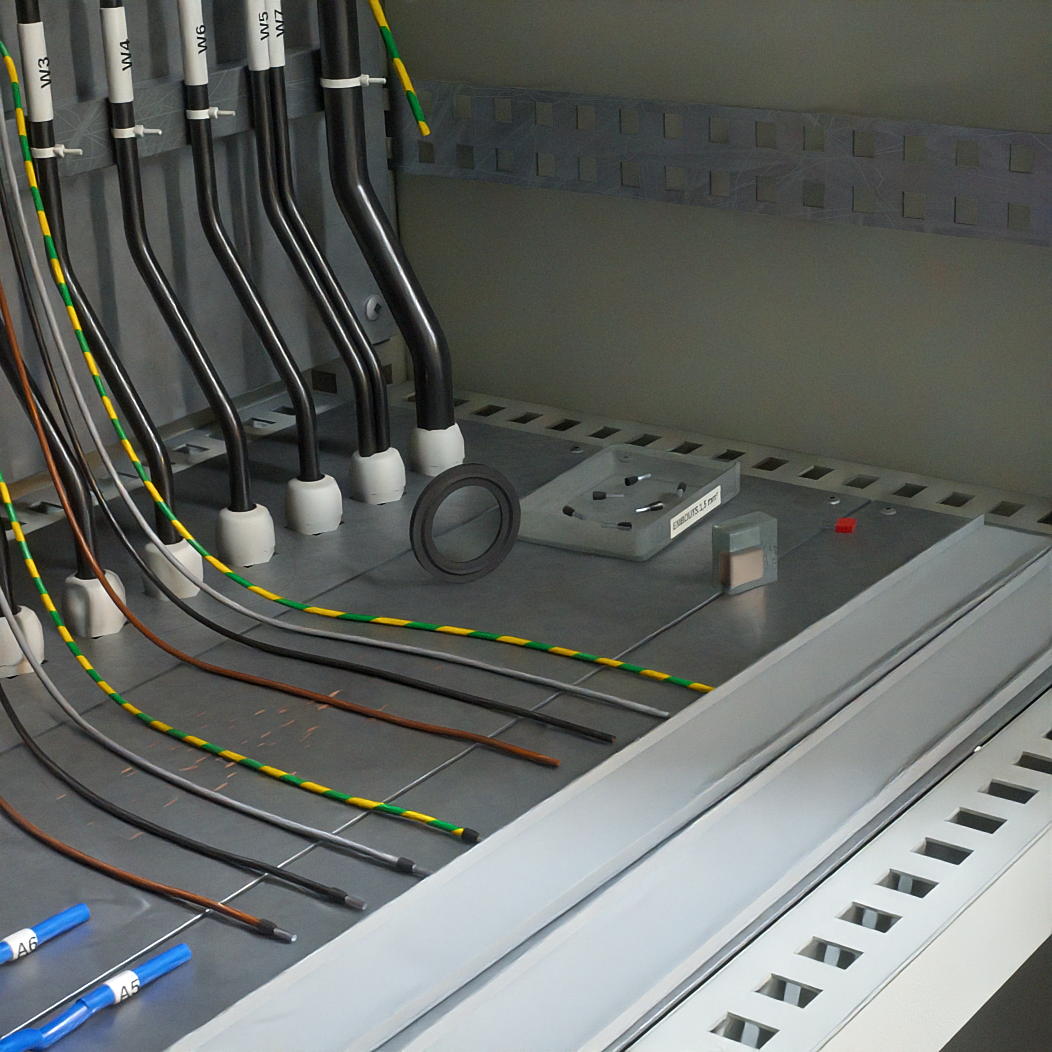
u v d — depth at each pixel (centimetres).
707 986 67.5
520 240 118.9
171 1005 67.4
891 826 76.2
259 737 84.2
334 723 85.1
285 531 104.5
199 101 100.7
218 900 73.1
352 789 80.0
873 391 108.8
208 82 102.1
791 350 110.9
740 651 89.7
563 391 120.4
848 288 107.8
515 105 110.4
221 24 104.3
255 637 93.1
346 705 86.0
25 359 98.5
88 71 98.4
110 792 80.6
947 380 106.2
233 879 74.3
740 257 111.0
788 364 111.2
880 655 88.2
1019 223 101.5
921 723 82.4
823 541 100.4
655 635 91.8
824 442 111.4
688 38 108.8
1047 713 83.7
